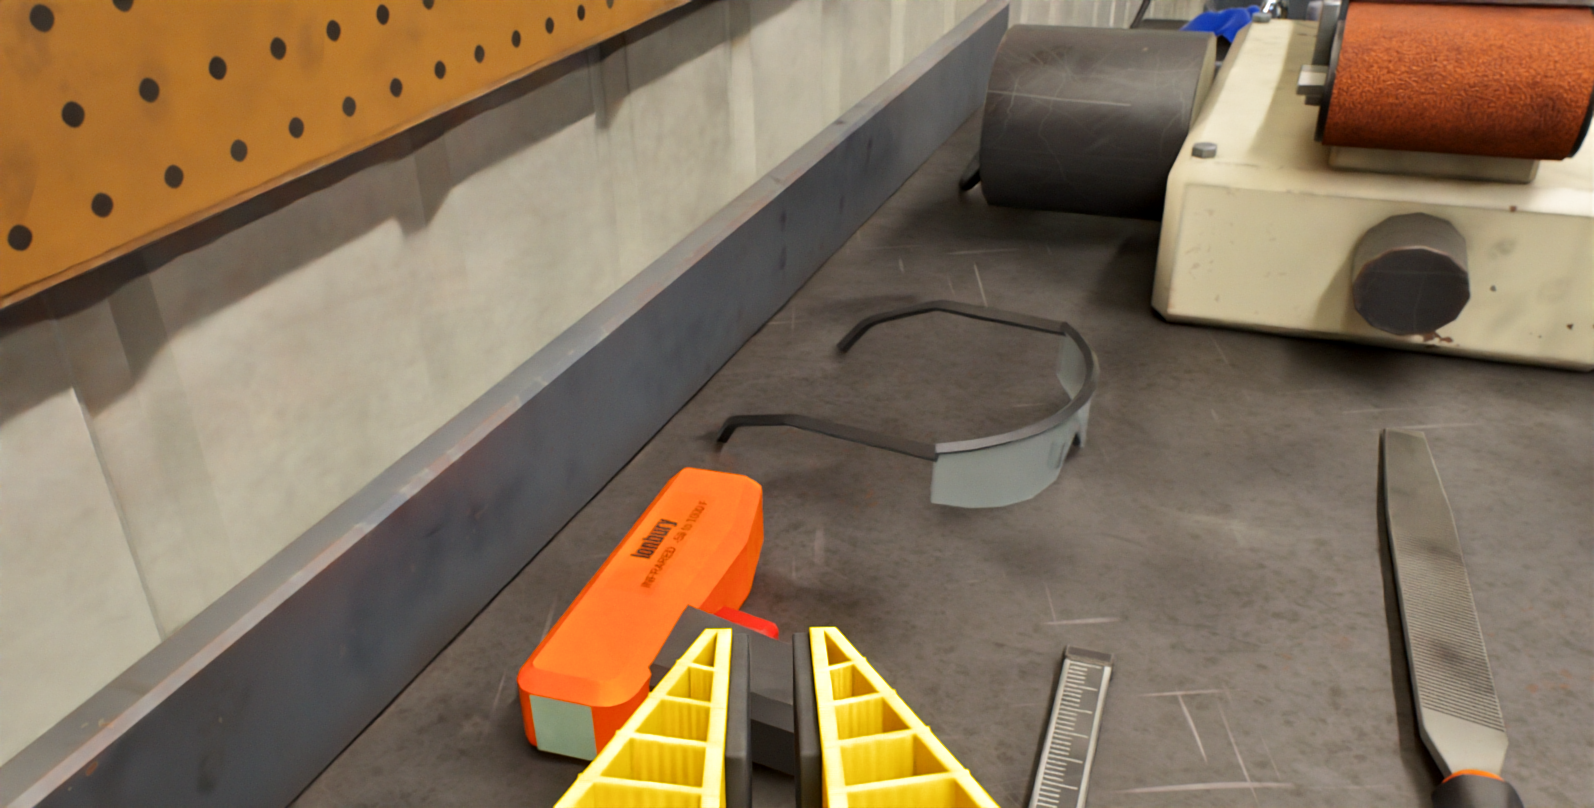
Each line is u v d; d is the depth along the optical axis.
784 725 0.423
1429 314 0.635
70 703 0.399
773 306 0.769
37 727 0.390
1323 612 0.512
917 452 0.558
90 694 0.405
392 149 0.504
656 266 0.646
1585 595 0.516
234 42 0.378
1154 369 0.698
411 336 0.520
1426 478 0.582
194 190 0.374
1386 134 0.625
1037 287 0.799
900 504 0.590
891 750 0.125
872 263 0.843
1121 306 0.770
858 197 0.880
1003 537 0.564
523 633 0.517
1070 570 0.541
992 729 0.460
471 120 0.531
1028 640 0.502
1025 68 0.807
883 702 0.134
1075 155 0.802
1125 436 0.636
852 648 0.148
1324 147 0.710
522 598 0.537
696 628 0.461
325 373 0.477
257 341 0.443
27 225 0.328
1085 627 0.508
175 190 0.368
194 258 0.411
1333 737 0.452
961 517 0.578
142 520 0.423
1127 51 0.794
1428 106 0.607
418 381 0.530
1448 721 0.438
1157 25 2.077
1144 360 0.707
